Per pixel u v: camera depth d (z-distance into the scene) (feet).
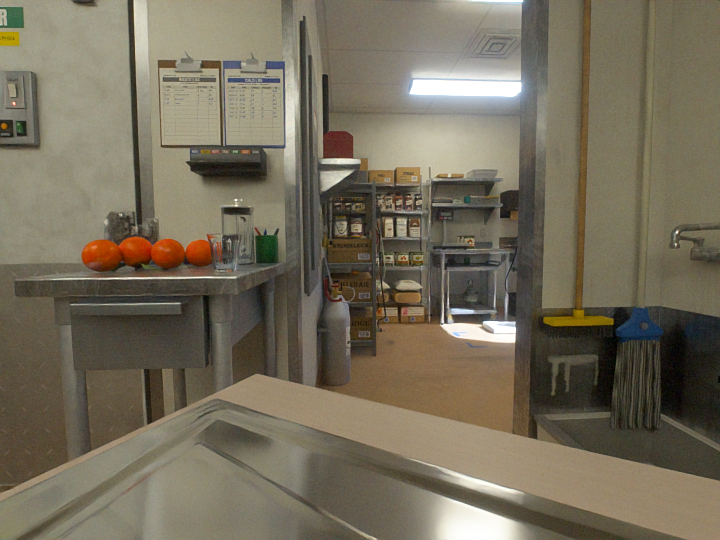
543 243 4.310
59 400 4.118
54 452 4.156
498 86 11.314
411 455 1.055
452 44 9.260
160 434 1.163
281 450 1.090
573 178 4.283
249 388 1.562
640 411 4.296
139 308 2.161
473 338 10.986
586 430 4.357
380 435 1.168
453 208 14.246
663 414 4.402
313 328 6.417
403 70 10.650
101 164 3.973
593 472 0.964
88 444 2.419
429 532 0.772
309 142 5.373
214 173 3.916
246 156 3.784
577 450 1.069
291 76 4.016
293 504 0.857
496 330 11.465
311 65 5.040
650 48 4.025
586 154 4.064
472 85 11.264
